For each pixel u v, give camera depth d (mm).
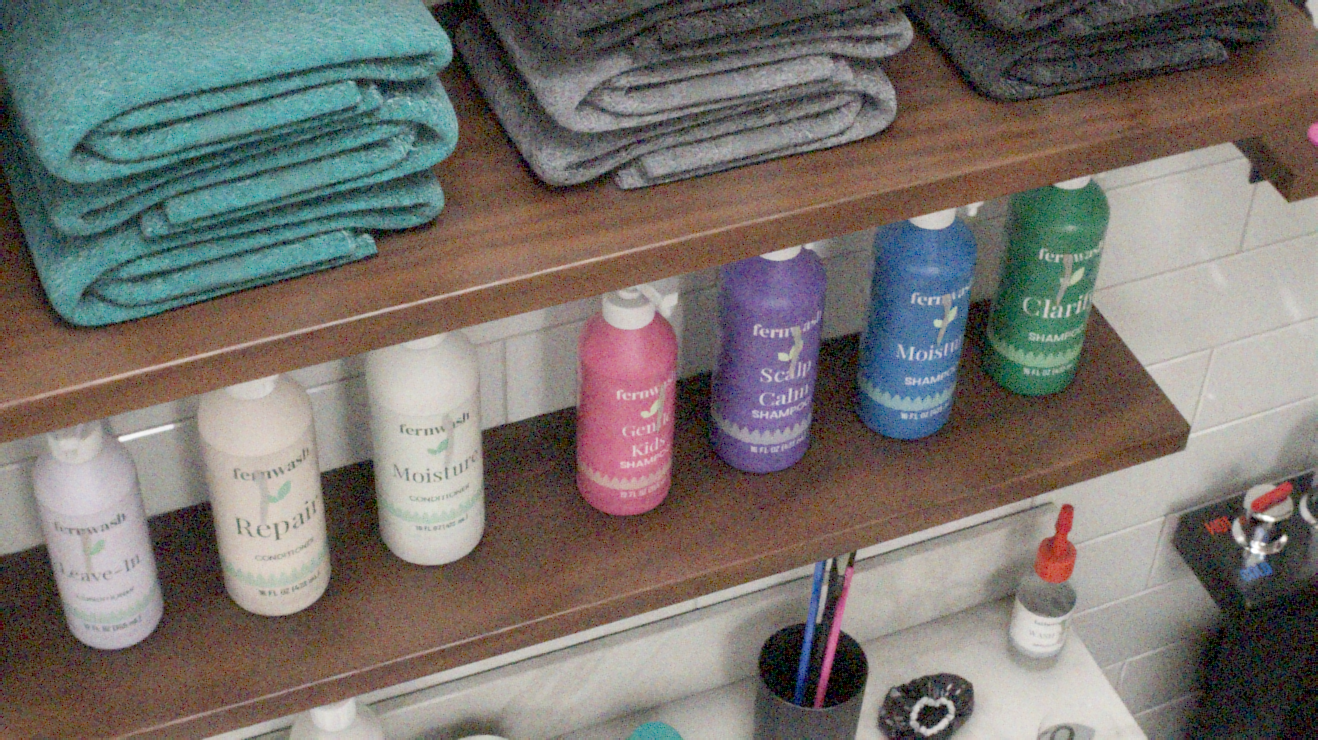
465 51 1126
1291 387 1773
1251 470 1832
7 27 967
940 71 1150
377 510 1363
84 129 907
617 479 1340
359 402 1361
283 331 980
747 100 1047
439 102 999
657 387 1295
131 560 1228
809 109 1077
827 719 1556
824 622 1576
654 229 1043
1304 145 1385
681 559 1341
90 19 944
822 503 1381
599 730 1662
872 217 1081
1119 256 1566
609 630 1618
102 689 1247
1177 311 1639
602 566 1335
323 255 1001
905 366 1377
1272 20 1166
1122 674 1975
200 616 1292
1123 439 1433
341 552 1335
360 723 1441
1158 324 1640
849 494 1387
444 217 1045
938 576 1716
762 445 1377
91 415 963
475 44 1122
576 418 1431
